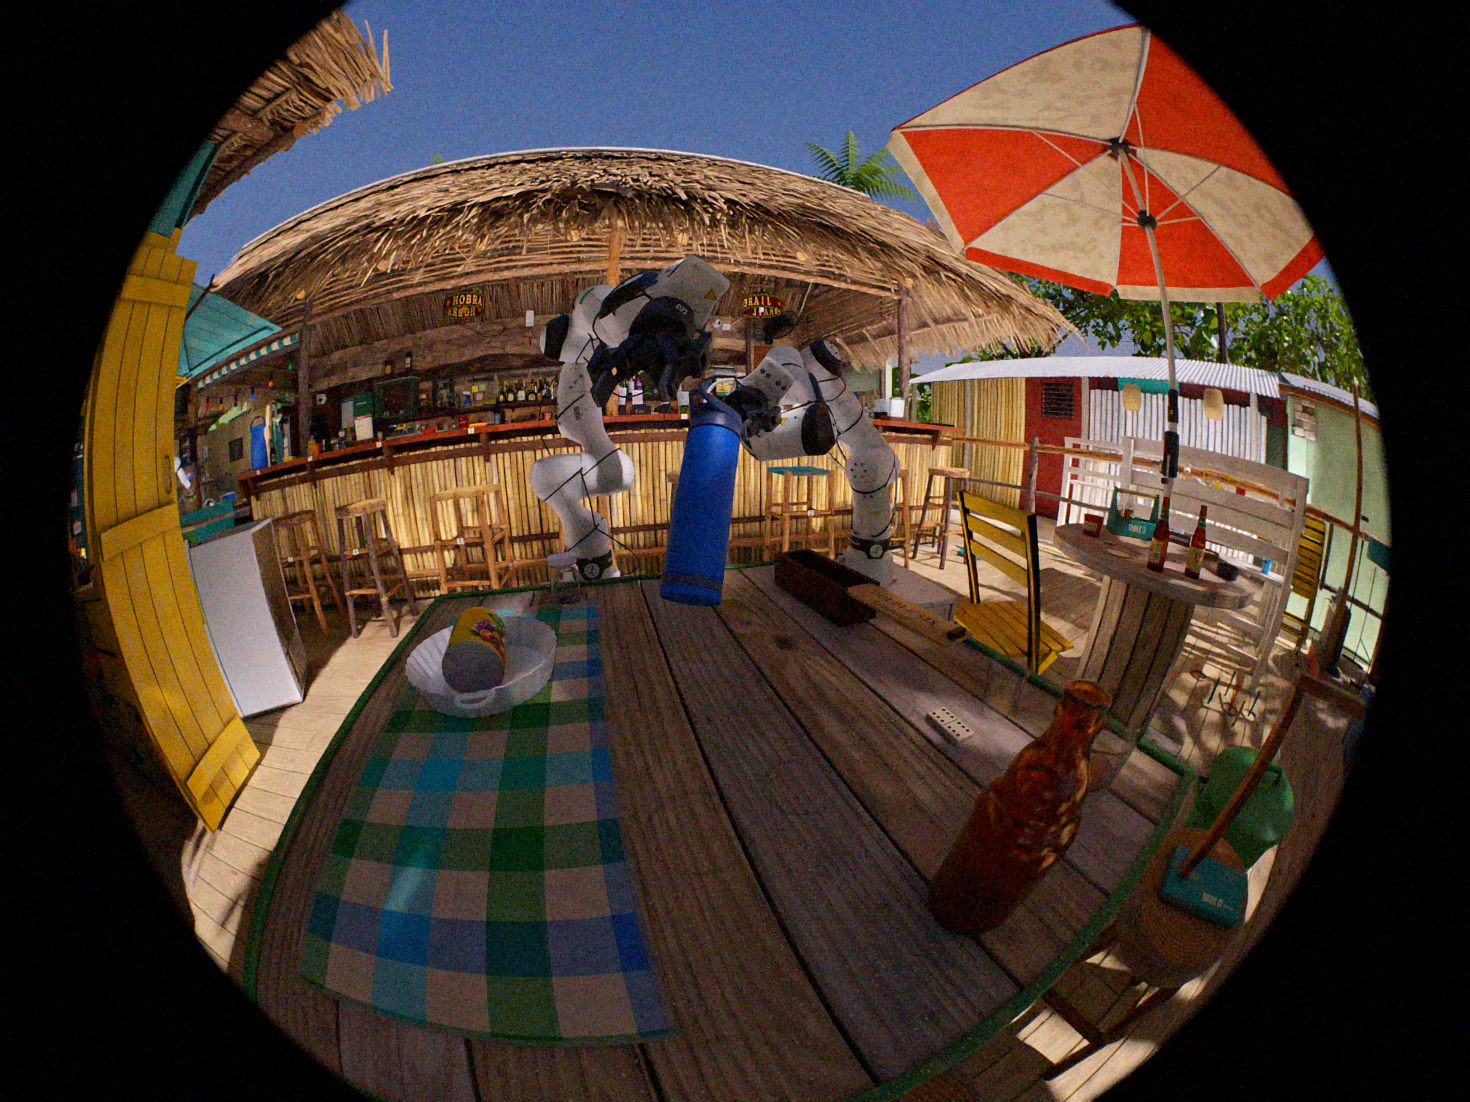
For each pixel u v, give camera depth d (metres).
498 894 0.183
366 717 0.329
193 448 1.240
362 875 0.150
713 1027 0.113
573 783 0.303
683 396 2.873
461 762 0.303
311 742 0.938
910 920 0.173
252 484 1.616
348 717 0.309
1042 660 0.992
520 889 0.192
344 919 0.104
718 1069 0.084
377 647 1.745
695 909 0.197
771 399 0.668
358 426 2.087
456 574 2.386
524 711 0.394
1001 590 2.566
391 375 3.480
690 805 0.290
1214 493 1.120
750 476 3.009
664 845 0.250
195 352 0.562
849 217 1.907
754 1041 0.103
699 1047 0.099
